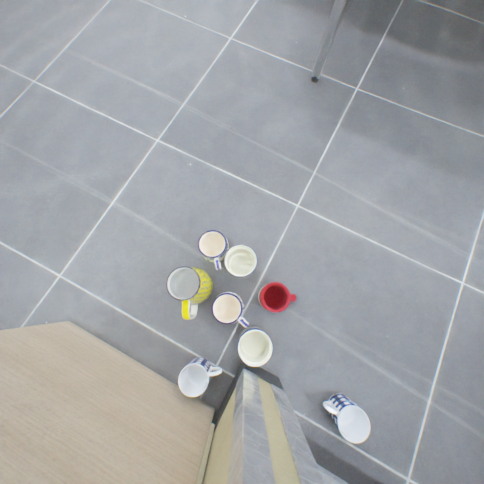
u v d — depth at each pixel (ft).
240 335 2.324
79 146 2.933
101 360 2.018
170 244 2.624
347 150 2.940
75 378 1.649
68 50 3.313
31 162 2.872
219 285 2.515
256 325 2.416
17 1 3.556
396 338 2.391
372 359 2.341
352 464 2.126
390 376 2.304
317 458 2.134
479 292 2.512
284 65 3.276
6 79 3.179
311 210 2.735
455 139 2.985
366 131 3.012
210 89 3.166
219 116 3.057
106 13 3.492
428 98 3.142
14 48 3.314
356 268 2.569
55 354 1.790
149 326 2.411
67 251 2.598
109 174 2.838
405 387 2.282
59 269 2.547
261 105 3.105
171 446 1.502
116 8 3.519
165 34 3.404
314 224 2.693
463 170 2.876
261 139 2.973
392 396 2.261
